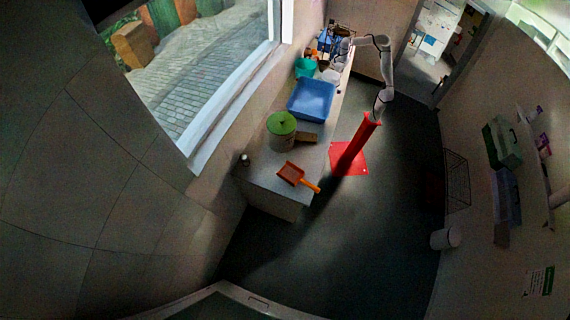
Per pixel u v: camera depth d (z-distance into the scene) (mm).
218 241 1287
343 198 1879
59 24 109
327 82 1383
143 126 415
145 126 422
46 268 137
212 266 1324
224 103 937
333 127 1272
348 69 1627
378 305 1280
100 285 307
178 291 839
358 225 1727
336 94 1441
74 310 179
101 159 309
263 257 1602
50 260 155
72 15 124
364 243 1630
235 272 1524
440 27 2760
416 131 2319
